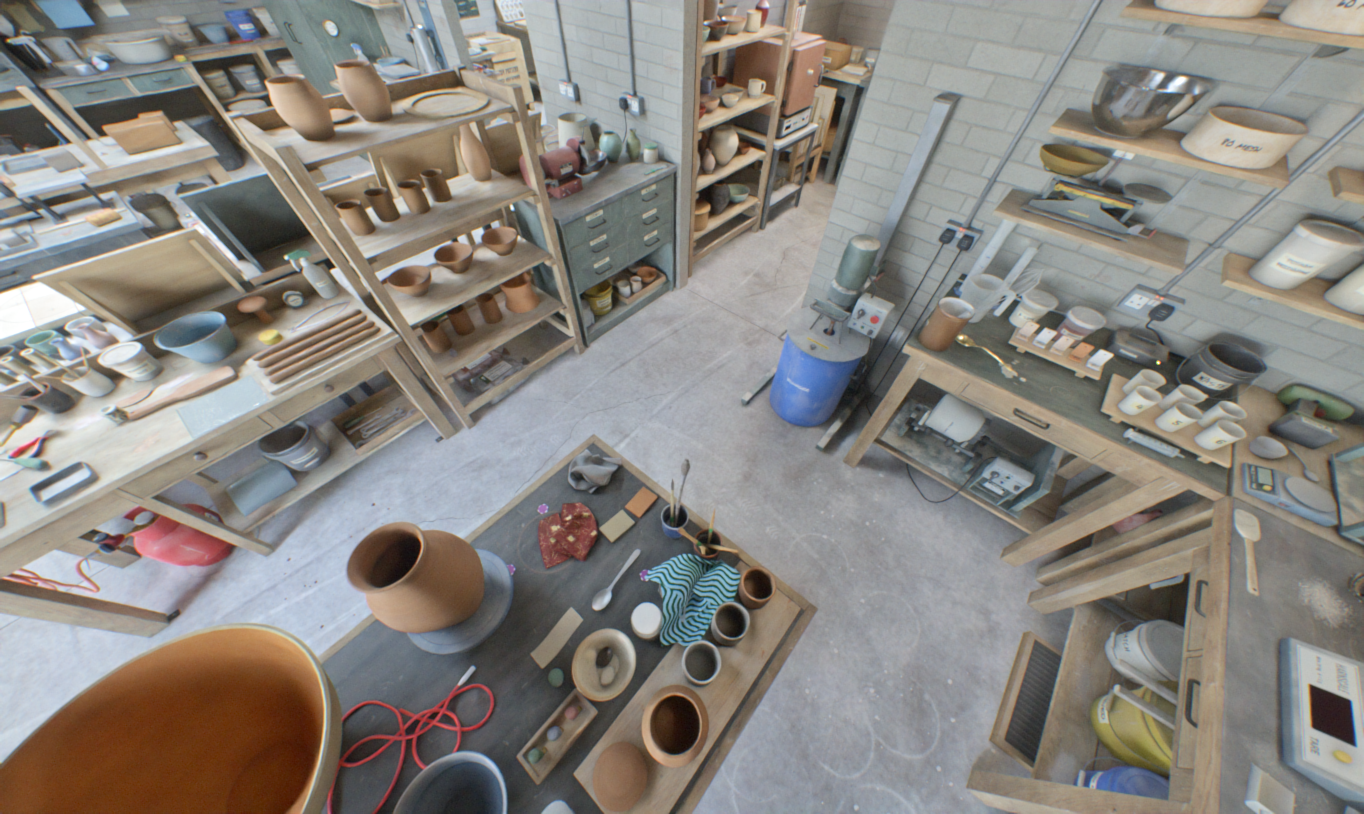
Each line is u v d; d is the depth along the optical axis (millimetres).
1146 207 1401
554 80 2744
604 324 2814
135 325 1667
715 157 3024
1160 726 1231
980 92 1489
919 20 1477
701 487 2193
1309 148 1141
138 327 1679
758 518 2095
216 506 1897
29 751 704
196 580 1852
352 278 1869
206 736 859
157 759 815
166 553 1716
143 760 804
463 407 2262
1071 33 1281
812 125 3515
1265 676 935
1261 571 1081
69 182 2411
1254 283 1231
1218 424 1271
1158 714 1232
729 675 1008
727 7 2757
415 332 1835
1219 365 1353
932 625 1812
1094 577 1584
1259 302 1360
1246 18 990
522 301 2362
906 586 1910
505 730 948
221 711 871
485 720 953
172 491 2108
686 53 2105
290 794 863
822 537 2043
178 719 838
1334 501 1162
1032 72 1381
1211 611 1043
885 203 1911
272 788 868
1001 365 1522
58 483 1318
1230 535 1142
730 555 1204
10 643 1688
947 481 2022
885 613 1837
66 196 2614
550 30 2521
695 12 2017
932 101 1588
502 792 840
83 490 1310
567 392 2570
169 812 801
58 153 2552
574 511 1273
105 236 2440
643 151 2629
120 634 1717
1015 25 1343
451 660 1029
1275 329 1382
